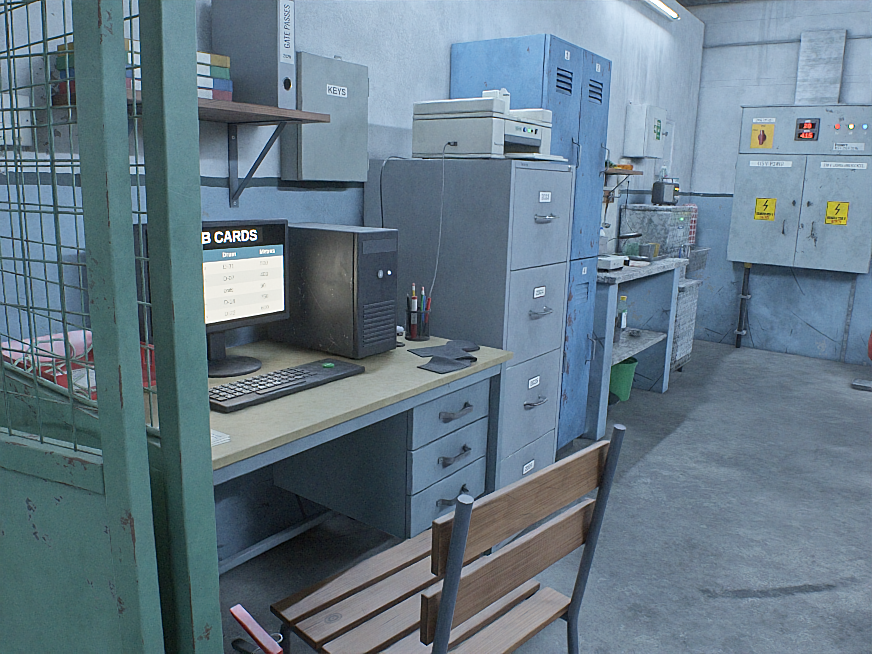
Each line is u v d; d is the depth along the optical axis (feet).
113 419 2.131
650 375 13.807
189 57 2.095
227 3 5.697
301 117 5.685
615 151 13.734
